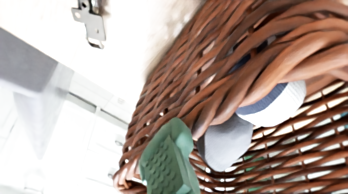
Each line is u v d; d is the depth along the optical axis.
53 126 1.159
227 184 0.334
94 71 0.280
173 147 0.099
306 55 0.074
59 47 0.254
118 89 0.304
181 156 0.100
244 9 0.113
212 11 0.158
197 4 0.194
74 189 1.712
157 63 0.256
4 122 1.548
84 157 1.847
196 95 0.124
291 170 0.258
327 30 0.077
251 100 0.091
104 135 2.049
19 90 0.674
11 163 1.499
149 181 0.100
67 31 0.234
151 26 0.217
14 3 0.215
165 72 0.216
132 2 0.200
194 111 0.116
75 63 0.272
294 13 0.090
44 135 0.976
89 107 2.112
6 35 0.691
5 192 1.423
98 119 2.052
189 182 0.089
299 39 0.077
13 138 1.547
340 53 0.070
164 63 0.235
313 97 0.271
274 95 0.169
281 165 0.271
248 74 0.087
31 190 1.527
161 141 0.108
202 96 0.119
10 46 0.687
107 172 1.951
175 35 0.223
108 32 0.229
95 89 1.920
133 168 0.182
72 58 0.266
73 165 1.773
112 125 2.135
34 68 0.708
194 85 0.131
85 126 1.950
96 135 1.986
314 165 0.238
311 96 0.253
